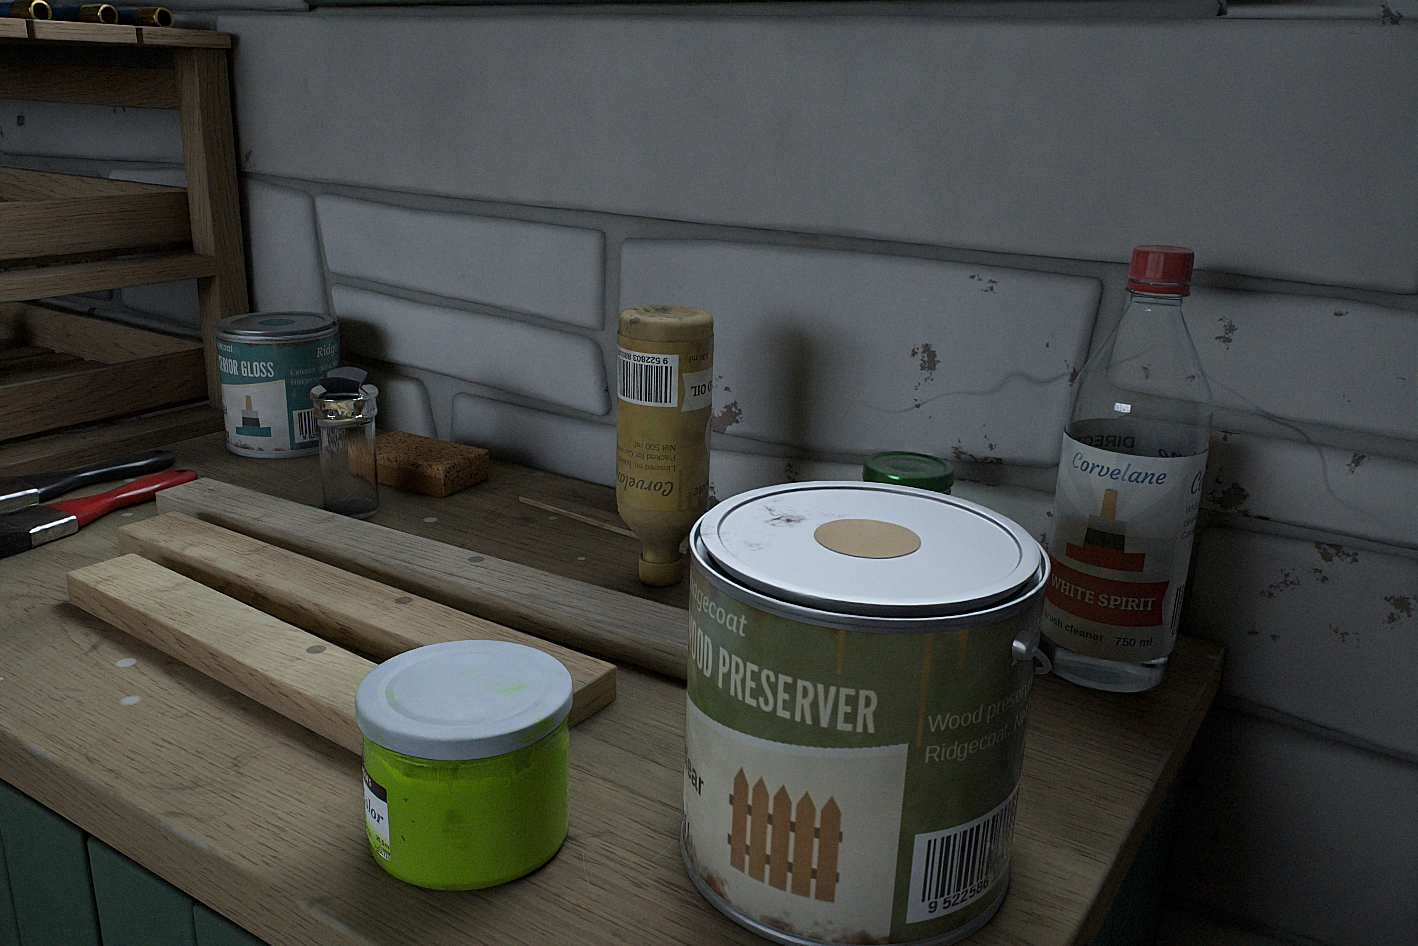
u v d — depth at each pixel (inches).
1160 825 29.49
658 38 35.73
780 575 18.39
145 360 47.47
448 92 40.81
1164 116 28.54
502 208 41.44
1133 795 23.82
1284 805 31.01
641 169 37.18
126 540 33.46
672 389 30.44
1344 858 30.55
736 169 35.29
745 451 38.31
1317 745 30.26
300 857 21.12
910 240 32.88
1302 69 26.73
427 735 19.39
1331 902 31.07
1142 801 23.66
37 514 35.01
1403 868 29.78
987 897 19.84
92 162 54.34
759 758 18.63
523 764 20.04
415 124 42.01
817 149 33.71
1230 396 29.43
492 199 40.92
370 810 20.65
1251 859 31.93
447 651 22.37
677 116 36.01
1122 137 29.17
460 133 40.94
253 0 45.11
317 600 29.39
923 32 31.28
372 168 43.69
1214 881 32.69
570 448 42.03
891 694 17.59
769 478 37.44
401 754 19.56
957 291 32.58
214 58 45.73
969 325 32.64
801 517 20.90
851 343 34.80
